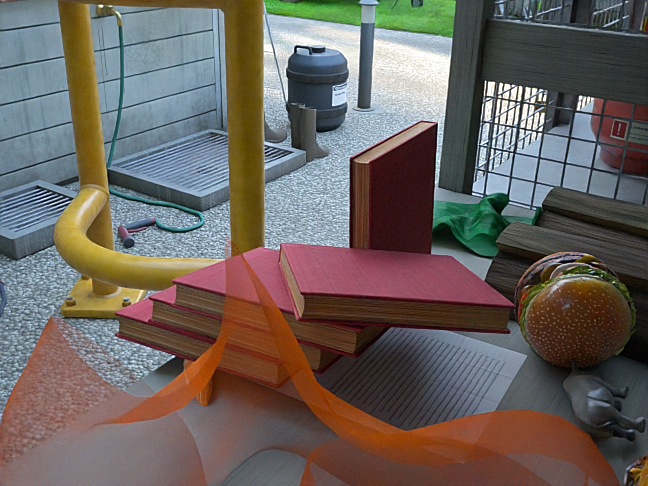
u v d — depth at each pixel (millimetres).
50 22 2917
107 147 3327
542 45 1148
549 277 801
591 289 758
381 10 8127
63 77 3034
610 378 803
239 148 1542
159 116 3545
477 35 1185
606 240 1005
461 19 1191
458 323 686
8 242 2525
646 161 1630
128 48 3278
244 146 1539
